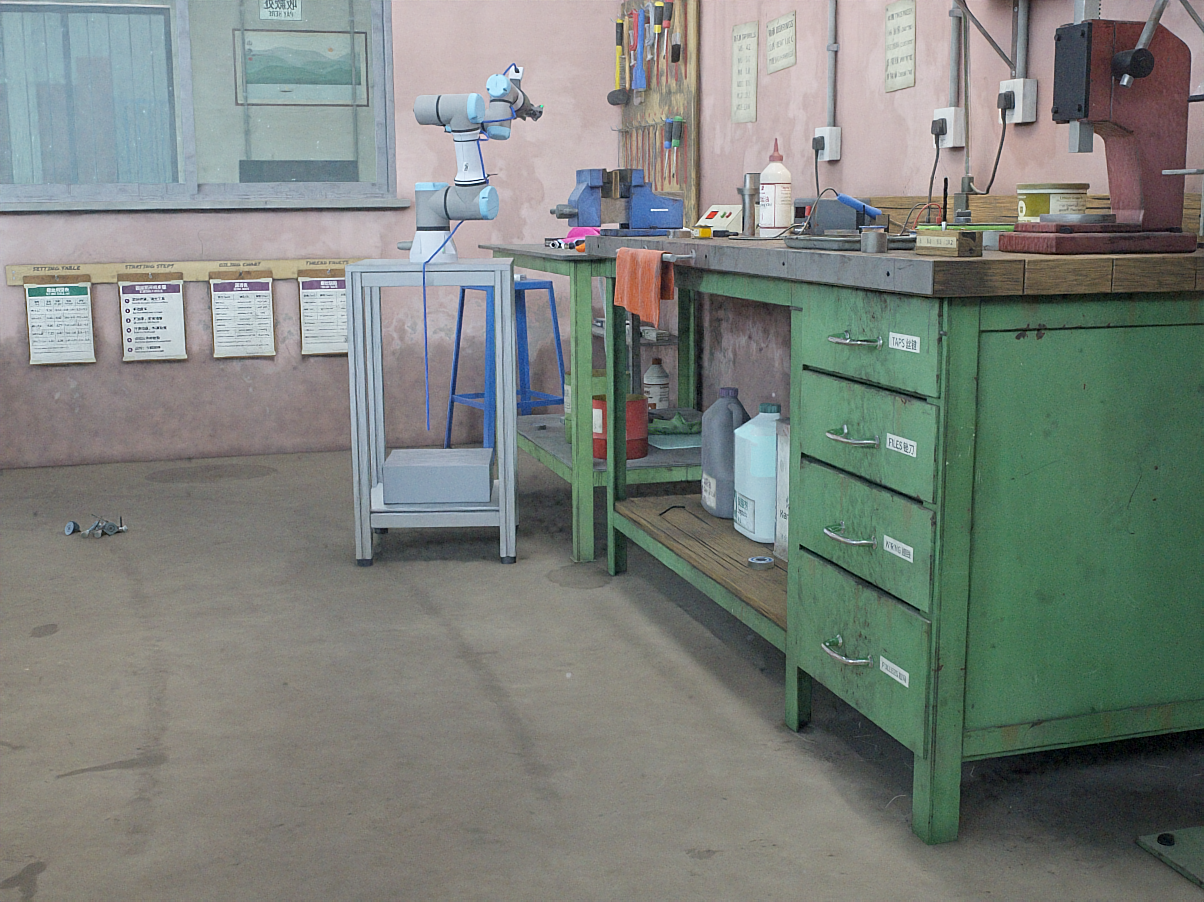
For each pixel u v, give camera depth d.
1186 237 2.067
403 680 2.779
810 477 2.357
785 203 3.064
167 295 5.113
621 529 3.456
